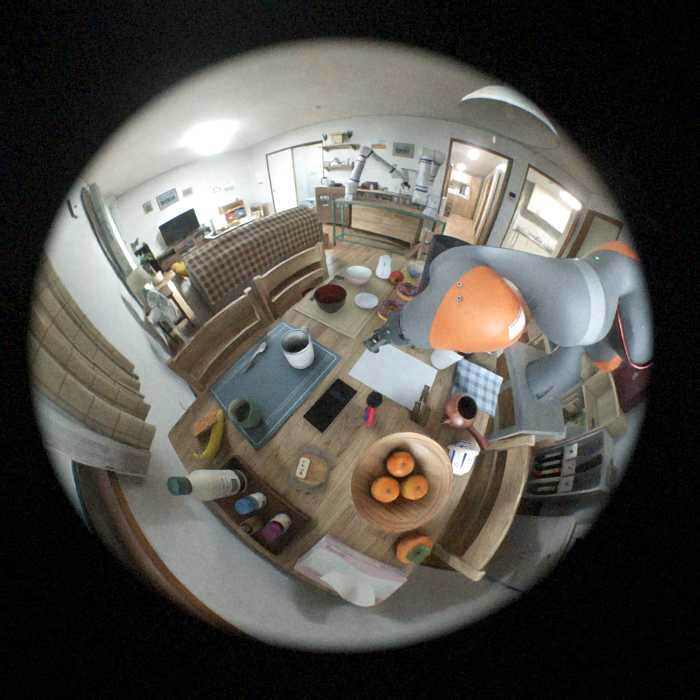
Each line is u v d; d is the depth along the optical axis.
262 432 0.412
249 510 0.224
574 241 0.758
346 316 0.651
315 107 0.946
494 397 0.442
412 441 0.370
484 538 0.171
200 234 3.284
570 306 0.092
